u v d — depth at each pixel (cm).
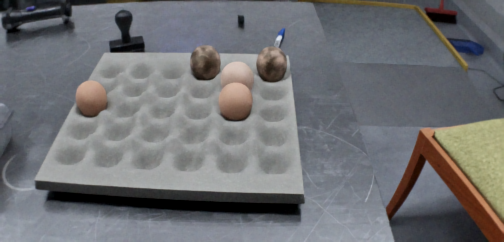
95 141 50.6
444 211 156.0
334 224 44.8
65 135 52.3
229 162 50.9
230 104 53.9
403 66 235.0
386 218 45.3
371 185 49.4
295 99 63.3
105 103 56.4
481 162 106.3
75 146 51.2
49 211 45.2
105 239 42.6
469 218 152.4
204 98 59.5
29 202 46.0
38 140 55.0
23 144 54.2
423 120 202.4
